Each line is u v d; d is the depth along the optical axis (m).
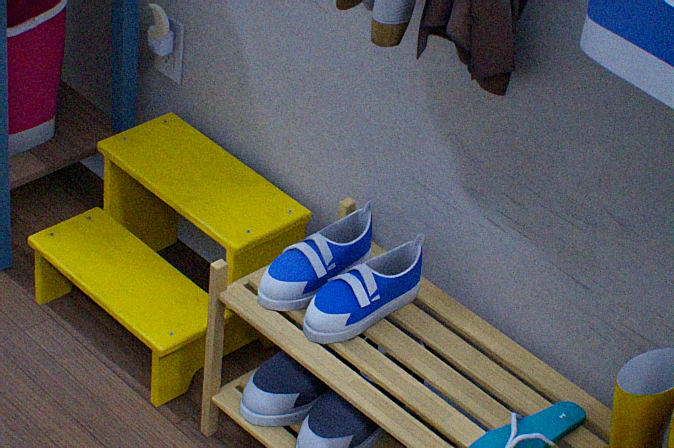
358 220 2.549
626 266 2.273
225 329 2.718
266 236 2.650
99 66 3.054
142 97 2.987
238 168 2.779
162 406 2.697
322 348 2.409
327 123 2.633
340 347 2.414
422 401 2.340
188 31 2.814
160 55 2.837
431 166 2.491
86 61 3.080
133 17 2.843
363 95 2.546
